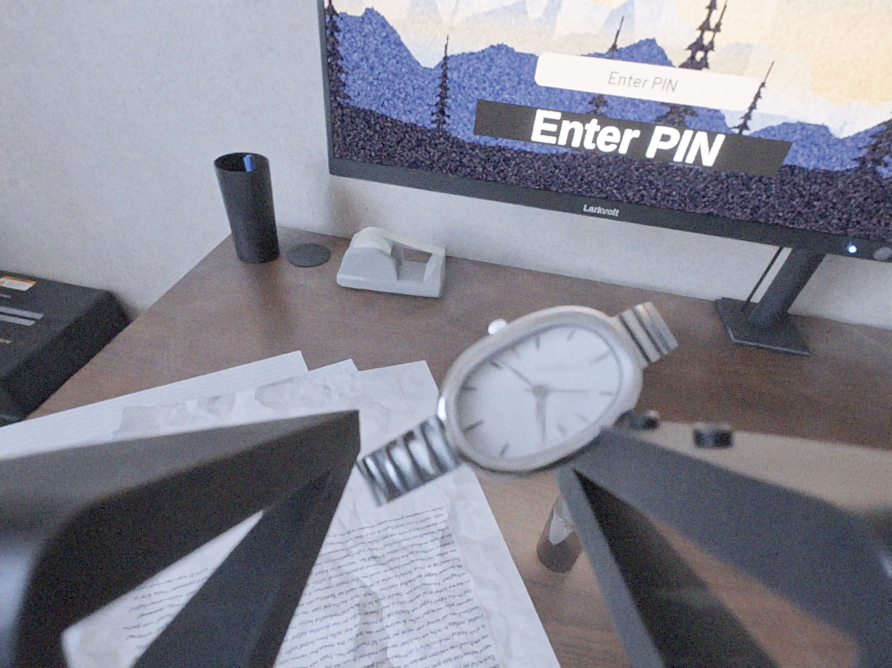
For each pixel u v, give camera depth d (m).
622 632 0.072
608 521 0.081
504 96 0.420
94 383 0.524
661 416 0.552
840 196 0.419
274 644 0.070
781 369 0.631
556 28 0.383
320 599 0.377
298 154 0.754
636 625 0.068
